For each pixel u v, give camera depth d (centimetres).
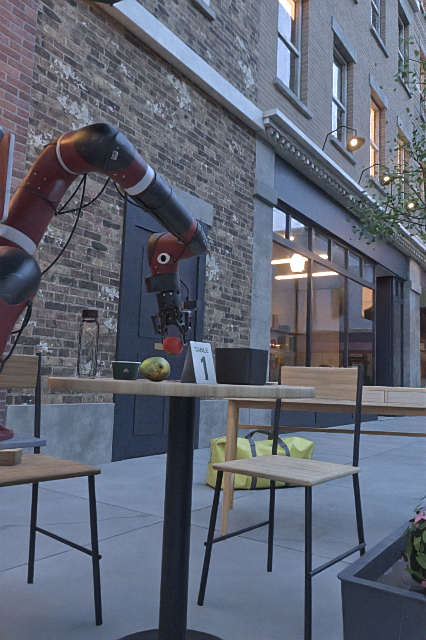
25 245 121.5
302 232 897.4
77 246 424.5
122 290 460.2
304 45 823.0
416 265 1335.6
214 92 582.4
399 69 1352.0
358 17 1022.3
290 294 1450.9
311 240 842.1
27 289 100.5
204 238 150.4
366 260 1060.1
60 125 414.3
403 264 1256.4
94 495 161.3
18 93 382.6
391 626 84.9
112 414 446.3
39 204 124.4
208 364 123.6
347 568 94.4
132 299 473.1
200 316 554.5
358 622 88.0
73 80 426.6
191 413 136.7
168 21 531.5
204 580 173.5
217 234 592.3
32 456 179.2
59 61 415.5
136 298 477.4
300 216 809.3
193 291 549.1
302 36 827.0
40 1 402.3
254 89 673.1
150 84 505.4
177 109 539.0
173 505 133.2
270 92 709.1
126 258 465.6
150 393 105.5
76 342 420.5
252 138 664.8
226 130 614.9
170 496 133.8
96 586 157.5
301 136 711.5
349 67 994.0
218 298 589.8
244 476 353.7
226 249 606.6
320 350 1421.7
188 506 134.4
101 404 436.3
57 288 406.7
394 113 1212.1
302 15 831.5
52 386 121.2
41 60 401.3
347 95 989.8
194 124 562.7
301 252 808.0
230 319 608.9
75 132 123.7
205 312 568.2
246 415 625.5
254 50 676.4
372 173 1139.8
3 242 118.6
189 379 123.0
